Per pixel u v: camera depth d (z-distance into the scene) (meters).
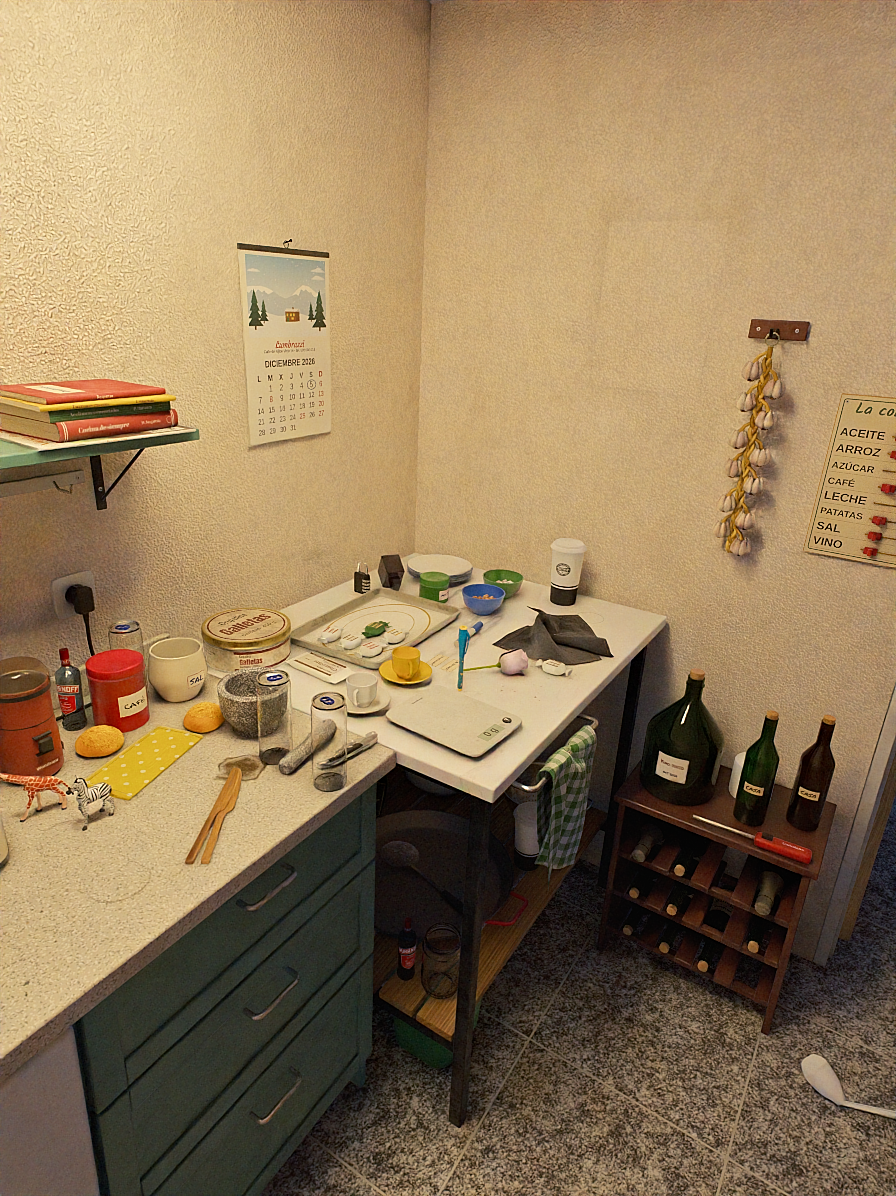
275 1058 1.366
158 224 1.430
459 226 2.040
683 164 1.717
